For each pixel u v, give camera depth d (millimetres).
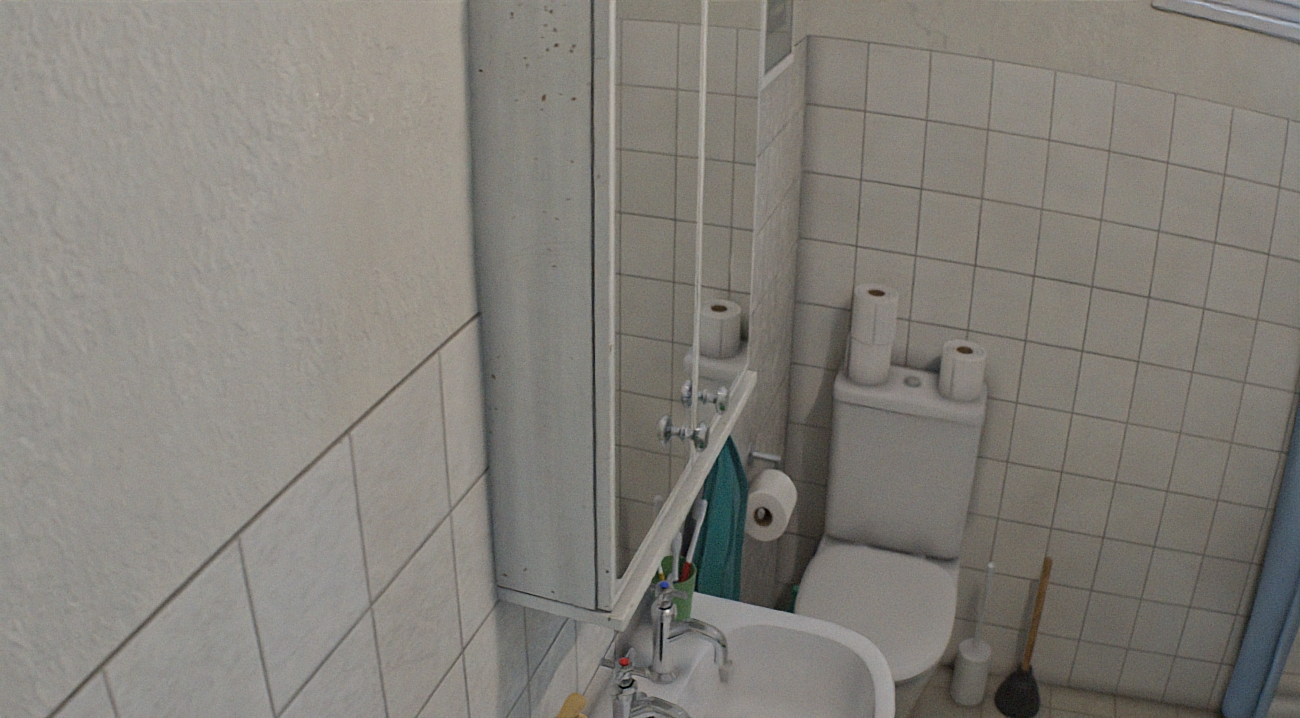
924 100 2422
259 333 711
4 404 491
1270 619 2286
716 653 1554
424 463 965
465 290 1007
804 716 1714
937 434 2516
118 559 593
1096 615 2732
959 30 2336
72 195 521
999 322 2550
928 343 2634
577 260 982
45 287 511
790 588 3028
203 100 617
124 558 599
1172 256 2335
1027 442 2633
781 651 1728
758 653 1737
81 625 564
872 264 2611
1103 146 2308
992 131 2391
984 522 2752
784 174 2375
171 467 636
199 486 666
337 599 845
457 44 919
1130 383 2482
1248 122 2154
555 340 1020
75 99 510
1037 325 2518
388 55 816
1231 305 2319
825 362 2747
